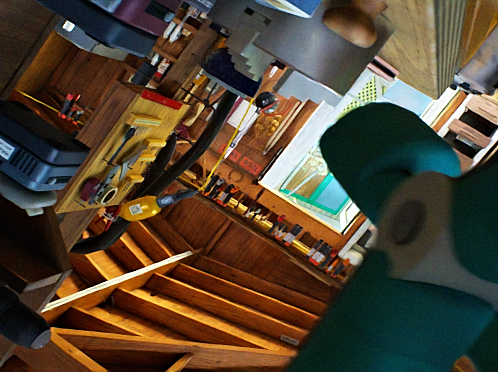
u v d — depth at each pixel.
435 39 0.384
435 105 6.381
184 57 3.060
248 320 5.075
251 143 6.196
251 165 6.226
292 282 6.150
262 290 6.087
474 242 0.063
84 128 2.803
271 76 6.127
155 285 5.242
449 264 0.066
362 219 5.885
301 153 8.845
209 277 5.673
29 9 0.841
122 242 5.293
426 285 0.068
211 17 0.409
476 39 0.631
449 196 0.066
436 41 0.394
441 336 0.069
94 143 2.795
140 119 2.805
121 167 3.091
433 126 5.710
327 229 5.962
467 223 0.063
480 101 4.937
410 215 0.070
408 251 0.068
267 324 5.041
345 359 0.072
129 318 4.524
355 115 0.149
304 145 8.774
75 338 3.617
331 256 4.243
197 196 6.100
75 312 4.055
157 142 3.151
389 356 0.070
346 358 0.072
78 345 3.647
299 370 0.077
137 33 0.528
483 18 0.540
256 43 0.387
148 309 4.592
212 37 3.025
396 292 0.069
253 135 6.211
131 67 6.266
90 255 5.038
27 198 0.739
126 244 5.297
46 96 6.518
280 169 8.852
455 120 4.984
